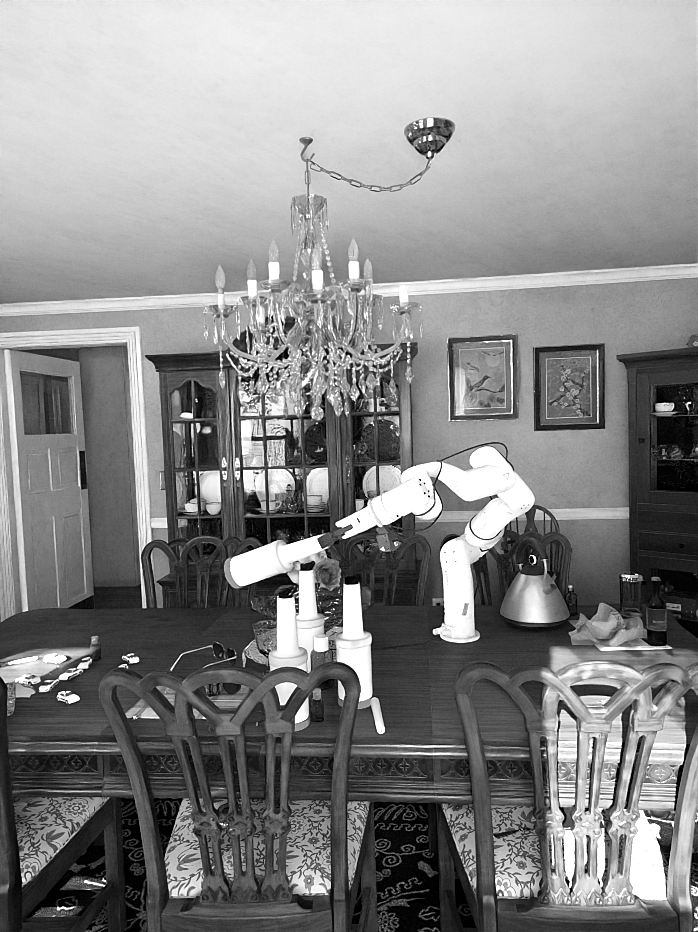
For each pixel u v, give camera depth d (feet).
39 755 5.062
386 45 4.810
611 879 4.460
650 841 5.130
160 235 9.153
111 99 5.450
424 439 13.013
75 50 4.765
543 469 12.822
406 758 4.782
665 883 4.718
